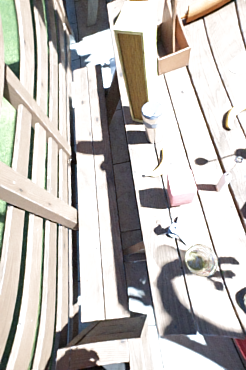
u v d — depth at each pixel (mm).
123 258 1071
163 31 1065
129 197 1643
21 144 1033
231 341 1210
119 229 1119
